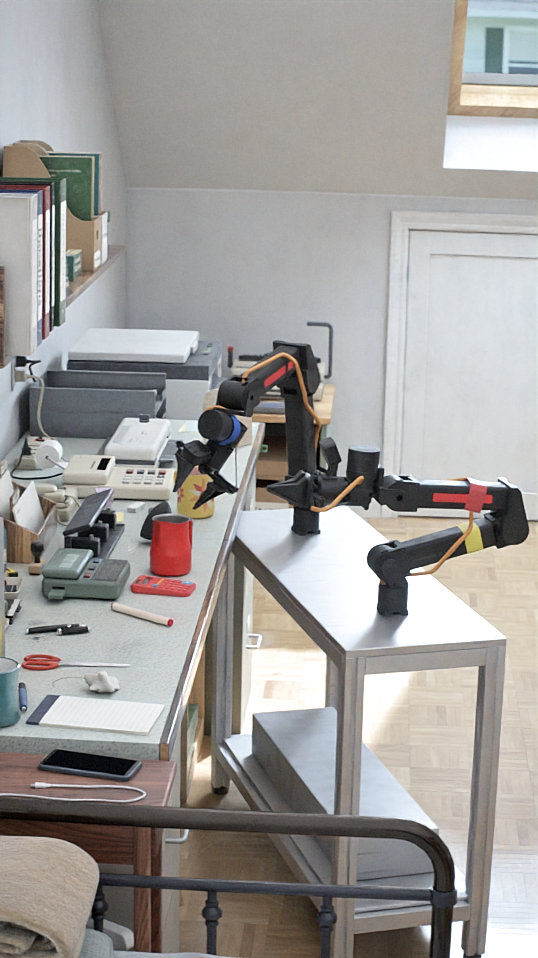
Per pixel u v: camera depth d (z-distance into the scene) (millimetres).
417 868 3968
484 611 6202
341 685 3687
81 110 5910
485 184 6917
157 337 5636
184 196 7061
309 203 7039
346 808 3728
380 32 6178
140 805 2789
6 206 3534
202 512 4314
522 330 7112
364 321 7131
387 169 6872
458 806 4688
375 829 2754
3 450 4902
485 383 7169
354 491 3772
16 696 3082
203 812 2773
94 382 5287
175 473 4387
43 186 3739
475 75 6714
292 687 5485
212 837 4485
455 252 7051
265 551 4278
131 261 7131
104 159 6446
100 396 5038
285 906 4145
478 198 6996
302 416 4302
